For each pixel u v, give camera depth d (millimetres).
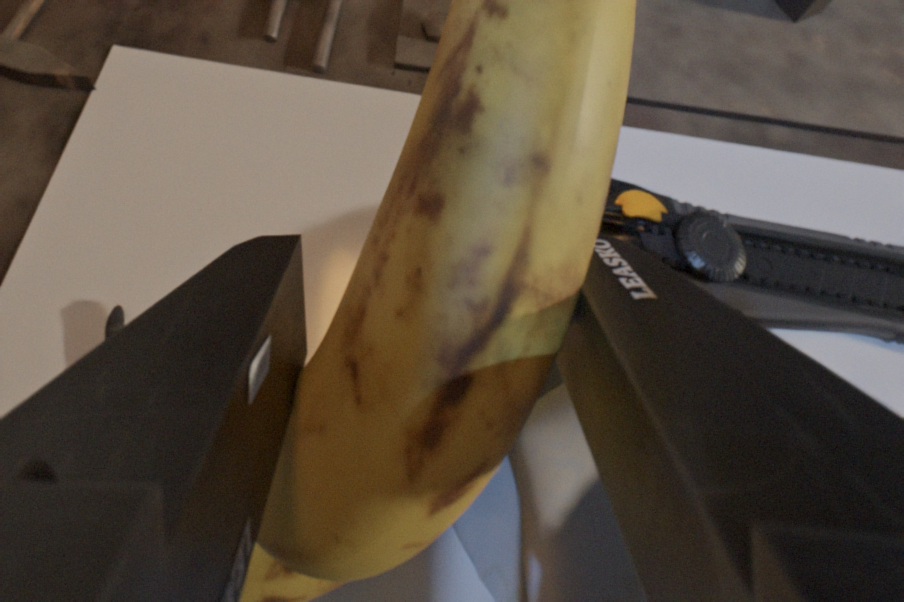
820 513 57
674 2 284
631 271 102
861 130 240
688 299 93
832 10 274
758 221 215
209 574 67
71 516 53
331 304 224
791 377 75
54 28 318
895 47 260
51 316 230
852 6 274
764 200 231
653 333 85
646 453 71
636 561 77
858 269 207
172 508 61
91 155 270
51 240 248
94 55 305
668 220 220
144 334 94
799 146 244
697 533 59
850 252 208
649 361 79
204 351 88
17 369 220
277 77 285
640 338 84
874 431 66
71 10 324
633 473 76
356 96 275
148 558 53
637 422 74
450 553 180
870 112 244
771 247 212
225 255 120
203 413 75
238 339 90
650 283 98
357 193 248
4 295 236
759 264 211
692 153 245
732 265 201
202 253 239
